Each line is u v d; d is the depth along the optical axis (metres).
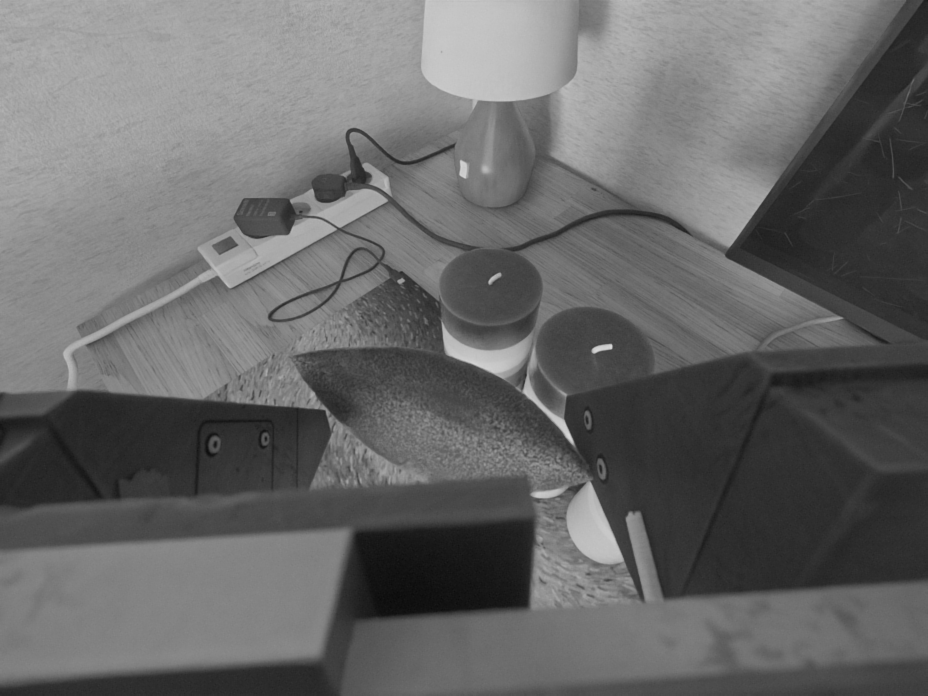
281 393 0.424
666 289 0.502
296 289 0.509
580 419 0.123
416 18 0.563
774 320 0.473
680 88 0.474
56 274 0.454
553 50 0.407
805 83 0.393
